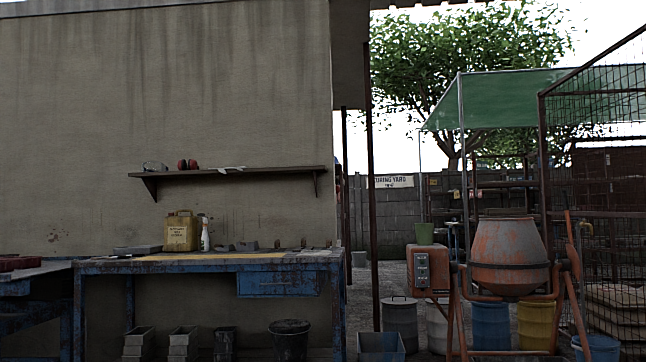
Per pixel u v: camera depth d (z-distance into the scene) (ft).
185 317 10.290
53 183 10.786
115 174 10.651
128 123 10.694
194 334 9.199
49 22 11.041
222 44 10.587
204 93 10.559
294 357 8.575
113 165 10.668
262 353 9.463
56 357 9.938
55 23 11.024
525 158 18.668
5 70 11.078
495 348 10.842
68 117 10.848
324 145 10.217
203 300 10.274
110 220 10.596
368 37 13.150
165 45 10.720
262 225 10.245
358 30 12.607
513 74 17.826
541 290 18.653
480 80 18.486
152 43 10.754
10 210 10.850
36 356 10.574
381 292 19.289
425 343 11.970
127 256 8.612
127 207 10.575
